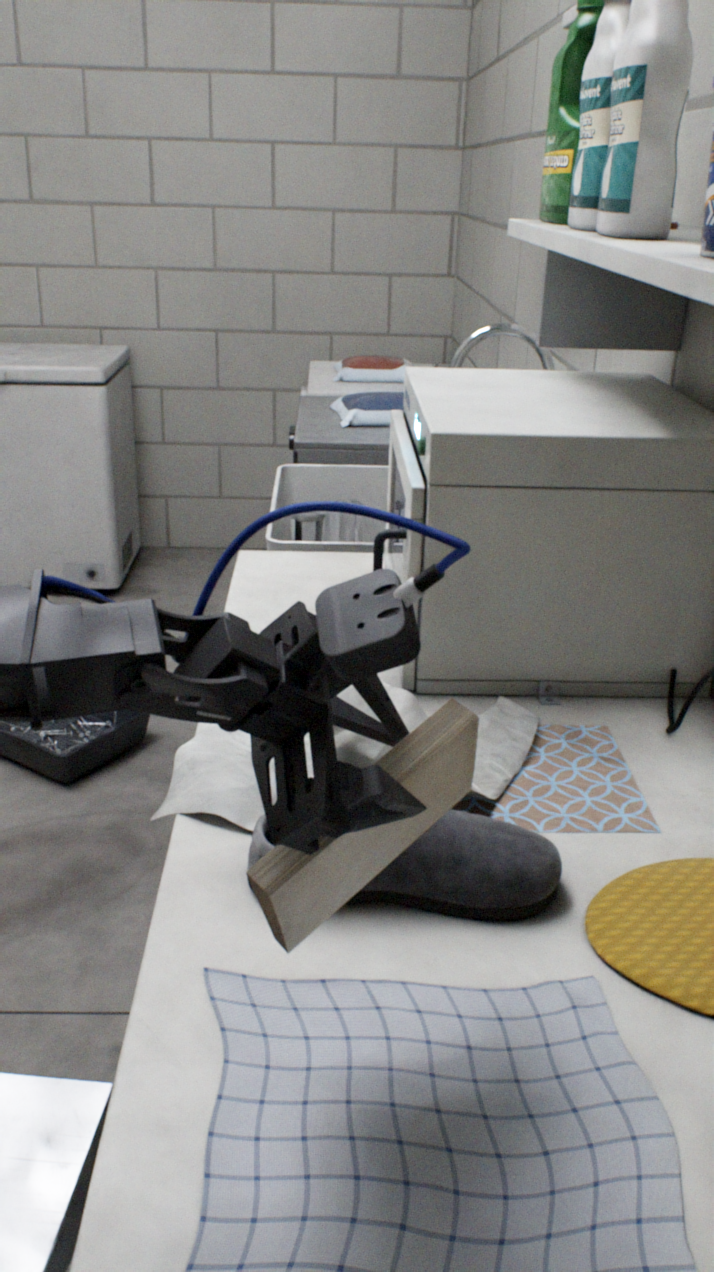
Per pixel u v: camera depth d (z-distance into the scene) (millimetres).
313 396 3185
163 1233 614
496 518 1174
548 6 2375
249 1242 610
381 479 2413
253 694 545
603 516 1177
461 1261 603
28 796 2667
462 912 882
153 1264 596
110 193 3862
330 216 3916
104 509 3754
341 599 545
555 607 1221
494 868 874
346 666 533
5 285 3985
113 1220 621
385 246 3965
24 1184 754
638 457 1150
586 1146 677
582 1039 762
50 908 2267
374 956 839
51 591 3953
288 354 4122
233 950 841
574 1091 719
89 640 516
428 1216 627
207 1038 754
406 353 4132
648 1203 638
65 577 3855
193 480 4322
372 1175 654
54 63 3681
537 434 1137
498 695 1269
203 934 857
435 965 831
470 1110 700
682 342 1458
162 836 2524
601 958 844
